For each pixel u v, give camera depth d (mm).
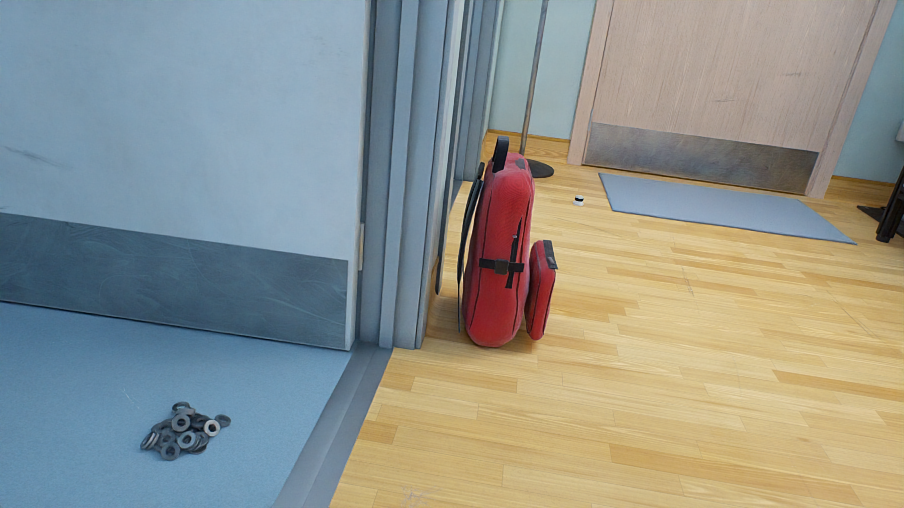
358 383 1146
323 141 1063
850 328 1591
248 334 1238
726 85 2668
